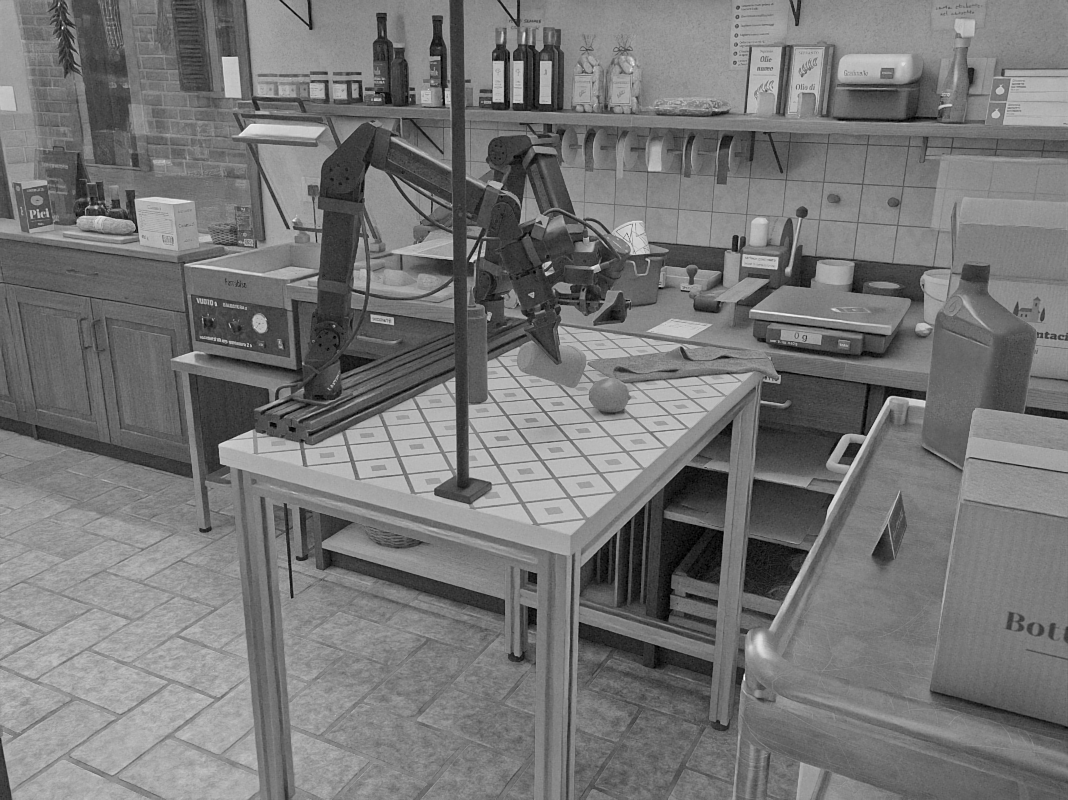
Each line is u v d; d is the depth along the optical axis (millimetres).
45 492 3513
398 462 1464
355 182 1467
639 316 2382
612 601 2639
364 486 1397
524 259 1522
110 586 2890
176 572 2971
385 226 3312
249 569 1598
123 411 3669
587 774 2142
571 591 1316
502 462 1468
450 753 2203
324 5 3175
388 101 3072
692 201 2777
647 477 1468
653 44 2715
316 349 1554
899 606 859
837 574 912
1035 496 696
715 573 2535
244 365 2975
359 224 1493
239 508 1558
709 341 2170
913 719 580
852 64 2289
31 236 3593
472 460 1475
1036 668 702
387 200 3278
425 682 2452
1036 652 699
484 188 1490
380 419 1641
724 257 2701
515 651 2525
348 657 2552
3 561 3032
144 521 3298
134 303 3460
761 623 2374
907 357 2063
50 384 3816
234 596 2843
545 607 1311
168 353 3455
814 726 677
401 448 1518
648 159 2627
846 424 2075
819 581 899
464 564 2826
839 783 1279
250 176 3502
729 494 2100
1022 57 2323
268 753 1702
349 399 1625
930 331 2215
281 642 1660
